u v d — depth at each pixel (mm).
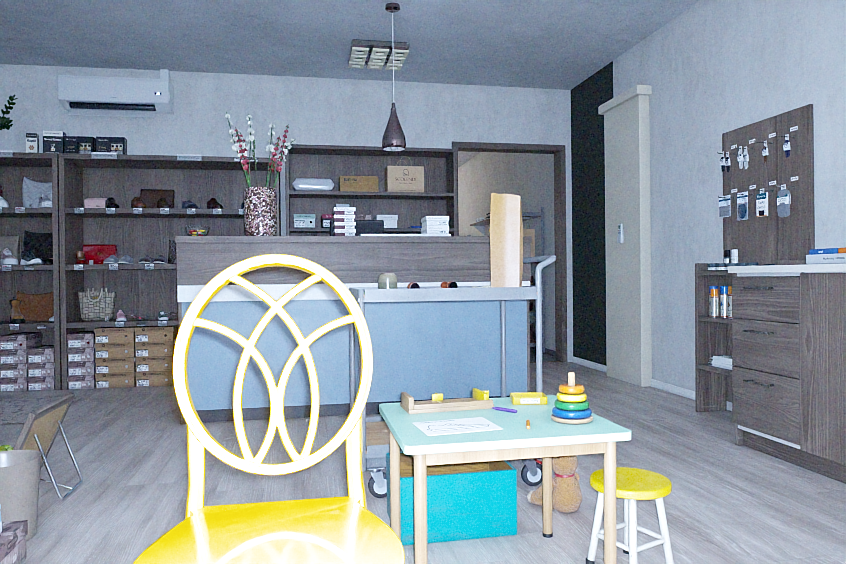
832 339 2518
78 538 2072
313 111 5701
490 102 6016
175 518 2245
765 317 2887
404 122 5860
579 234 6016
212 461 2946
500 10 4295
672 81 4478
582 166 5933
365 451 2390
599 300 5628
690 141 4282
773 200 3500
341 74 5624
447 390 4008
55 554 1951
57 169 4882
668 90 4529
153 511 2314
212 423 3722
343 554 934
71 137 5085
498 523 2059
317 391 1195
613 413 3876
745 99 3743
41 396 4624
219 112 5546
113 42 4780
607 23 4532
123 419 3845
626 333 4990
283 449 3144
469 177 9885
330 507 1127
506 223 2576
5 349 4817
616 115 5102
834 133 3115
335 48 4980
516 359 4094
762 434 2937
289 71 5524
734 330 3098
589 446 1623
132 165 5240
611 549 1626
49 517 2258
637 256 4813
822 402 2570
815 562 1839
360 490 1173
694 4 4211
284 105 5652
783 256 3432
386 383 3934
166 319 5068
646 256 4780
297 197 5614
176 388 1112
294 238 3781
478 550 1961
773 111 3521
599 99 5577
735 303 3088
